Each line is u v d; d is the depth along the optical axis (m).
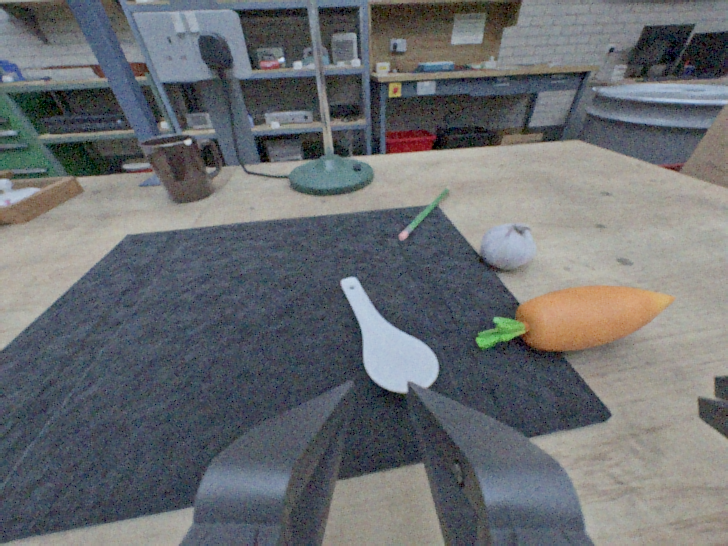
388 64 2.465
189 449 0.153
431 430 0.091
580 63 2.841
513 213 0.371
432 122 3.004
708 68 2.641
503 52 2.696
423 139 2.592
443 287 0.252
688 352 0.196
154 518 0.134
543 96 2.993
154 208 0.425
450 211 0.382
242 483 0.058
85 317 0.238
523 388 0.174
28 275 0.297
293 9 2.206
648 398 0.171
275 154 2.788
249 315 0.233
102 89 2.467
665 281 0.255
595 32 2.694
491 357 0.193
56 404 0.177
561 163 0.524
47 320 0.237
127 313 0.240
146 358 0.202
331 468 0.095
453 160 0.562
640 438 0.154
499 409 0.165
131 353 0.206
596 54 2.811
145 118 0.473
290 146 2.766
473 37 2.571
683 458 0.146
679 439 0.153
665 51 2.706
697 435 0.154
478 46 2.619
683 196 0.394
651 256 0.285
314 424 0.082
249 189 0.474
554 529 0.053
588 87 2.880
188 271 0.285
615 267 0.273
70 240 0.355
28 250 0.339
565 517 0.053
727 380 0.109
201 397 0.177
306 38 2.435
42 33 2.195
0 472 0.148
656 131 1.039
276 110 2.495
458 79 2.219
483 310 0.228
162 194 0.470
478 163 0.542
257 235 0.339
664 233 0.319
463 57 2.657
